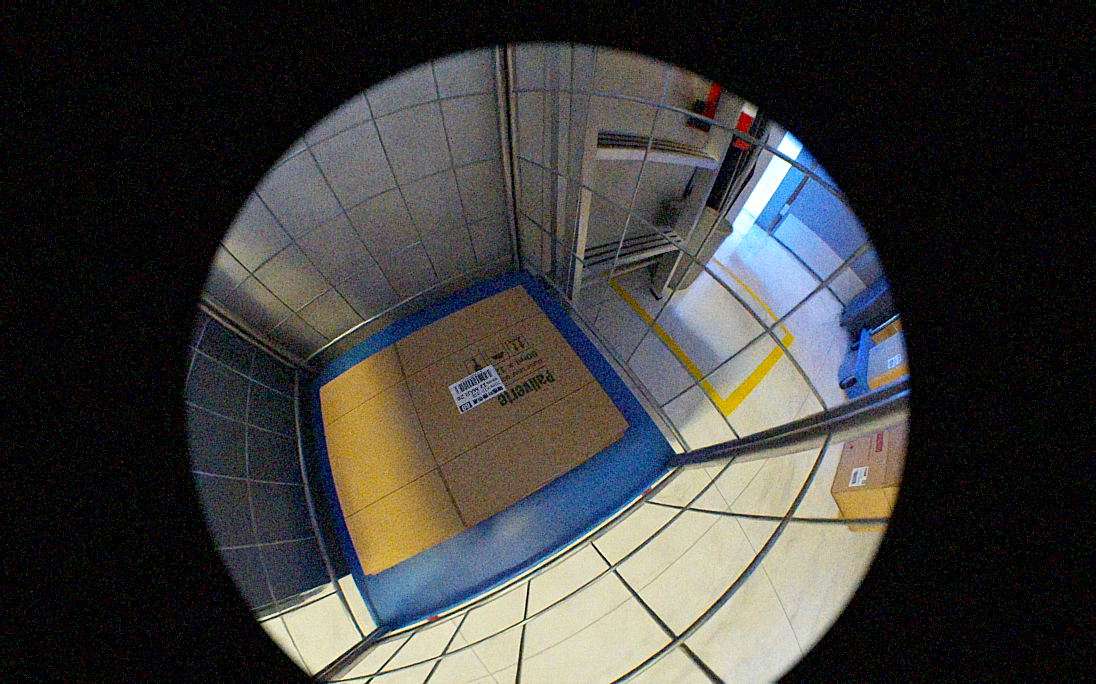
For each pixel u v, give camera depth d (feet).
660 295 2.482
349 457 1.118
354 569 0.981
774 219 3.673
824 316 2.888
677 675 1.108
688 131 1.254
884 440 1.244
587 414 1.262
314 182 0.628
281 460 0.987
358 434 1.173
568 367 1.371
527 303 1.563
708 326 2.452
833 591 1.190
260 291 0.827
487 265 1.672
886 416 0.222
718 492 1.732
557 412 1.262
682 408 2.030
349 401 1.249
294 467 1.072
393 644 1.172
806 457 1.840
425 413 1.238
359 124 0.481
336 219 0.873
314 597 1.219
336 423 1.190
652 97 0.908
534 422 1.237
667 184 1.840
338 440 1.151
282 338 1.165
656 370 2.177
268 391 1.060
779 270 3.278
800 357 2.390
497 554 1.088
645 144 0.882
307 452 1.250
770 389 2.154
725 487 1.748
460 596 0.988
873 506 1.115
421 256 1.442
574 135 0.758
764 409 2.053
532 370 1.357
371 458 1.125
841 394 2.198
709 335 2.396
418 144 0.790
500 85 0.588
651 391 2.087
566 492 1.225
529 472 1.137
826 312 2.959
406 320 1.660
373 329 1.701
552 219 1.254
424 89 0.530
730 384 2.153
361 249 1.126
